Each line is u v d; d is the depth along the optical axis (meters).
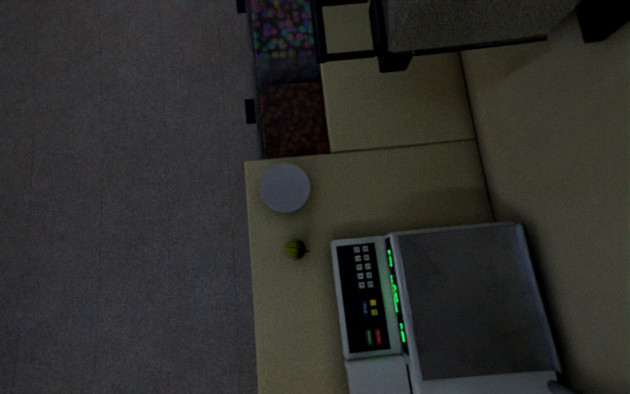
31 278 1.746
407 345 0.764
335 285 0.852
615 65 0.589
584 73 0.642
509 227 0.804
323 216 0.918
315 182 0.937
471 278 0.777
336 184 0.938
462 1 0.550
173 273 1.768
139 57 2.009
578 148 0.664
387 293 0.832
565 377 0.762
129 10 2.067
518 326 0.760
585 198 0.659
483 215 0.932
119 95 1.958
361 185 0.939
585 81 0.641
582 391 0.725
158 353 1.691
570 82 0.670
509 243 0.796
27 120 1.910
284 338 0.852
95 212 1.820
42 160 1.868
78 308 1.723
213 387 1.667
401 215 0.926
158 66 2.002
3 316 1.709
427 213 0.929
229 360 1.692
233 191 1.866
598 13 0.579
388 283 0.836
